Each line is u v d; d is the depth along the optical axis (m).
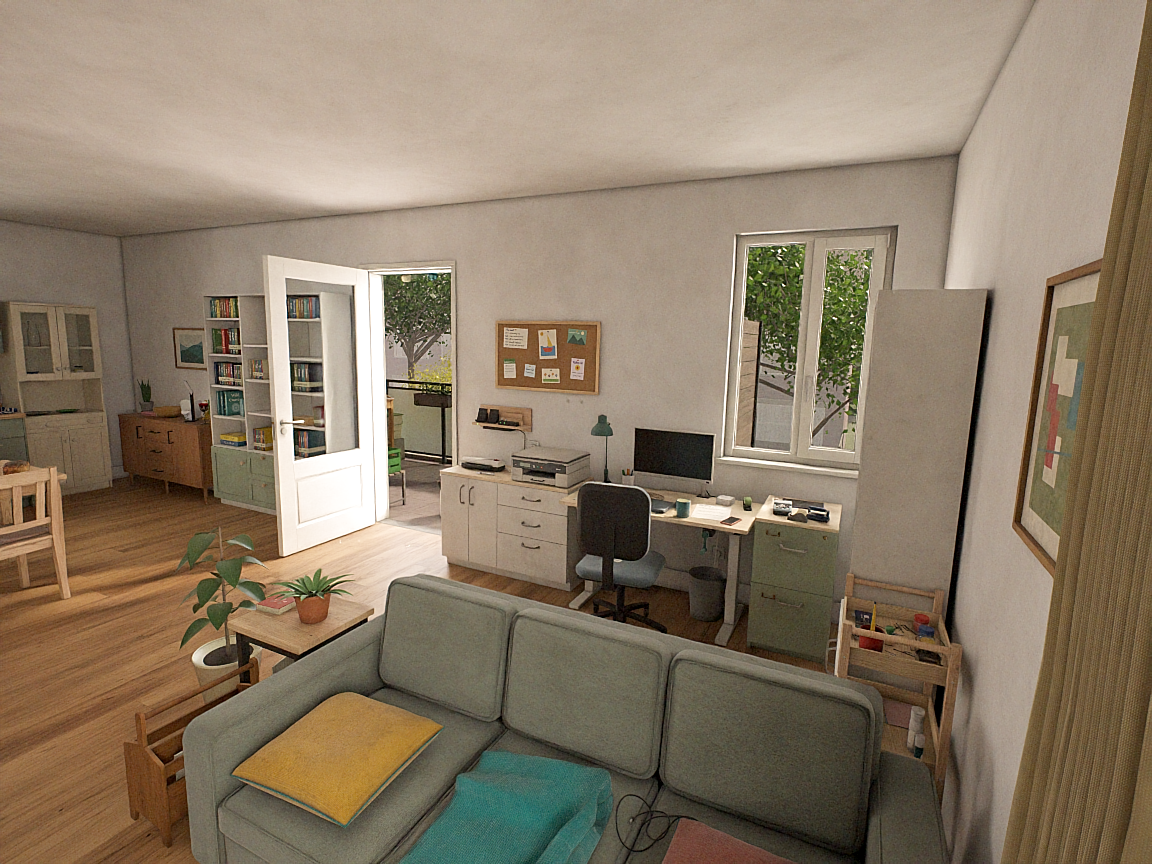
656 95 2.422
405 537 4.986
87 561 4.311
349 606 2.501
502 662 1.942
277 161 3.494
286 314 4.304
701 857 1.316
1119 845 0.510
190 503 5.809
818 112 2.558
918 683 2.112
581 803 1.542
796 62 2.109
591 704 1.760
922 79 2.219
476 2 1.779
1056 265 1.271
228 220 5.410
